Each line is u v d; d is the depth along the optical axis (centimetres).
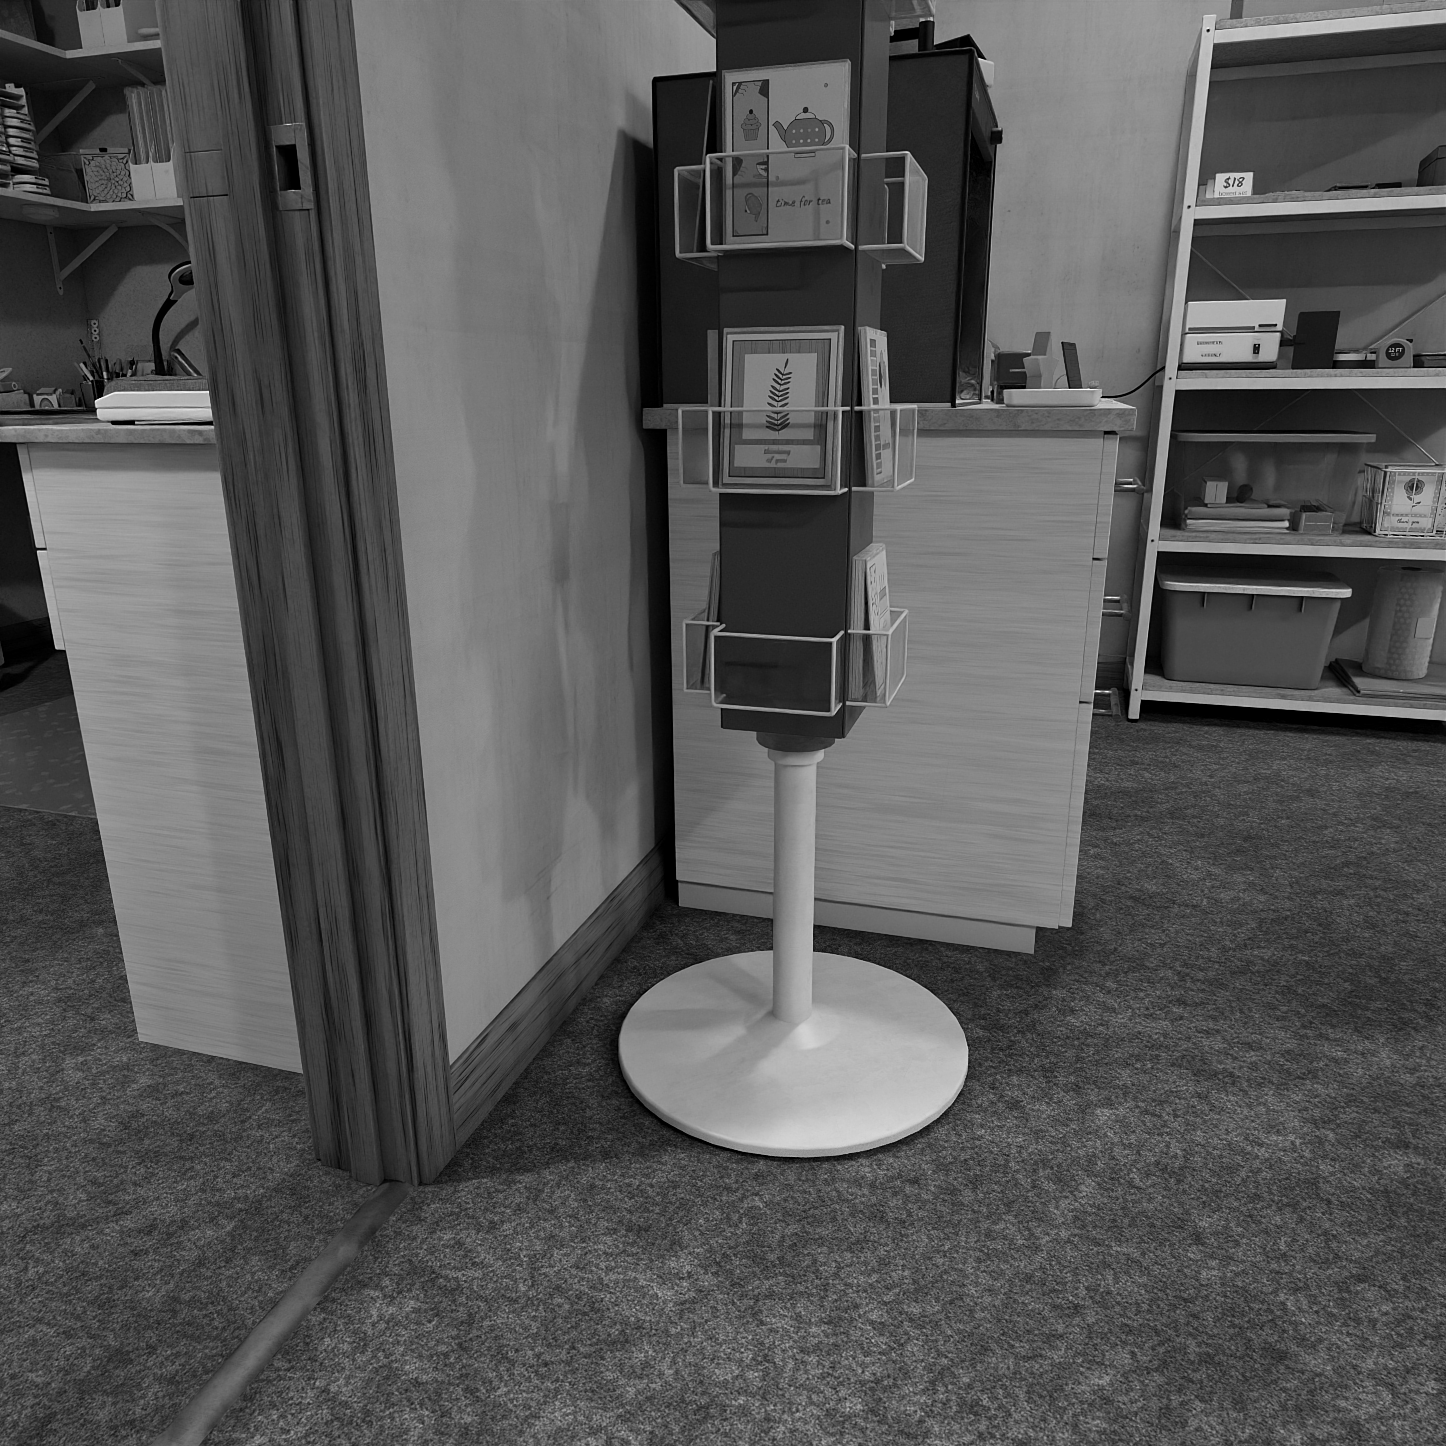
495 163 111.2
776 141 99.7
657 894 173.6
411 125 97.2
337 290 87.7
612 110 136.7
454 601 110.6
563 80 123.7
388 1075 109.6
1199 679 265.0
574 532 136.2
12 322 337.7
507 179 113.8
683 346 147.4
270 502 93.2
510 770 125.2
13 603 345.8
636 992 149.2
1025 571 142.8
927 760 154.0
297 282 87.9
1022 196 272.6
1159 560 287.1
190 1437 85.6
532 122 117.8
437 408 104.8
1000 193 273.9
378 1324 96.2
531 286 120.5
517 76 114.0
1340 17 217.8
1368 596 275.1
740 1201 110.6
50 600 122.6
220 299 90.4
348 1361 92.5
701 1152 117.7
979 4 263.7
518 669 125.0
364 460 92.4
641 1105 125.5
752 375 105.8
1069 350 154.1
